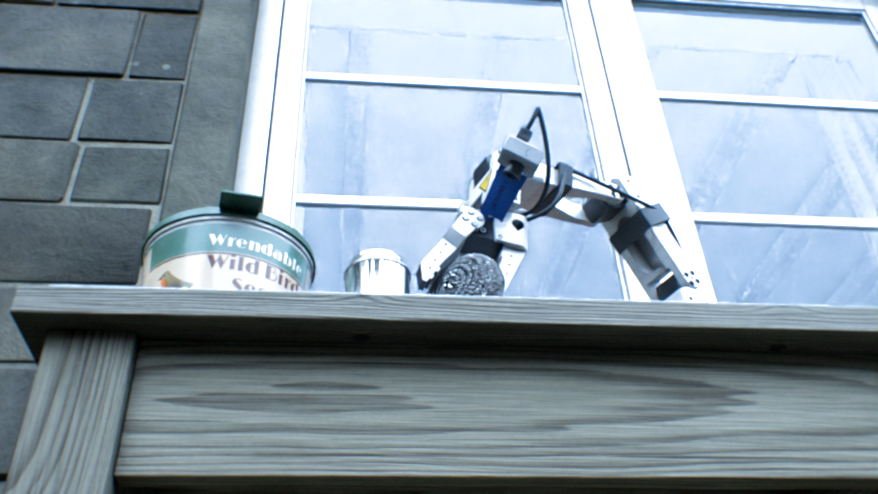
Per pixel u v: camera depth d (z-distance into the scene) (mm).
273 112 1625
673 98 1788
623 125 1688
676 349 649
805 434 615
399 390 603
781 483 599
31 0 1606
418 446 579
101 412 559
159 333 604
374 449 575
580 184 872
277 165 1544
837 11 2037
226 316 591
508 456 582
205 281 685
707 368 641
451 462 575
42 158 1375
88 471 535
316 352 615
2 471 1062
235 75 1536
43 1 1608
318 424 582
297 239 748
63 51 1528
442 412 597
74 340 589
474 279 722
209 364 601
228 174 1400
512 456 582
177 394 584
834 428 621
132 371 591
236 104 1495
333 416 586
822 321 640
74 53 1527
